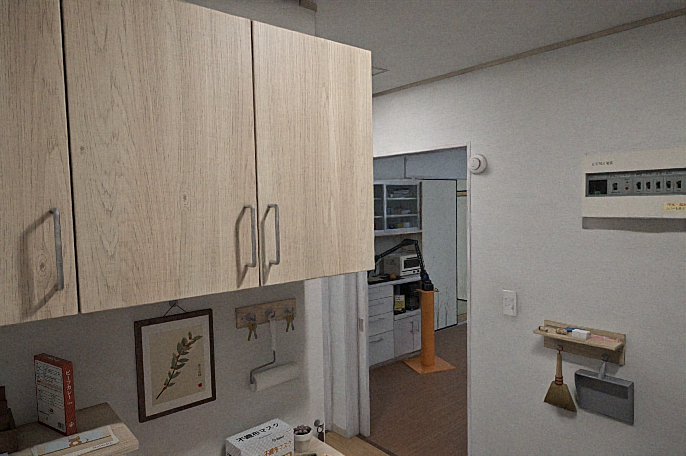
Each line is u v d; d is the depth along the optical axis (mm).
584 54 1970
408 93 2729
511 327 2307
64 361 1042
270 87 1090
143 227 918
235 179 1041
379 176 5238
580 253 2031
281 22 1513
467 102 2425
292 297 1583
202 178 992
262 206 1089
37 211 803
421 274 4736
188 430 1363
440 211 6009
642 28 1801
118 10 873
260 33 1068
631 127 1851
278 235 1077
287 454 1470
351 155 1260
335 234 1235
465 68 2408
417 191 5183
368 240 1313
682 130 1723
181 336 1321
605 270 1956
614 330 1943
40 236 807
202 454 1394
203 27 980
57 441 1008
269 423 1511
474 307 2467
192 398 1349
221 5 1378
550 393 2135
